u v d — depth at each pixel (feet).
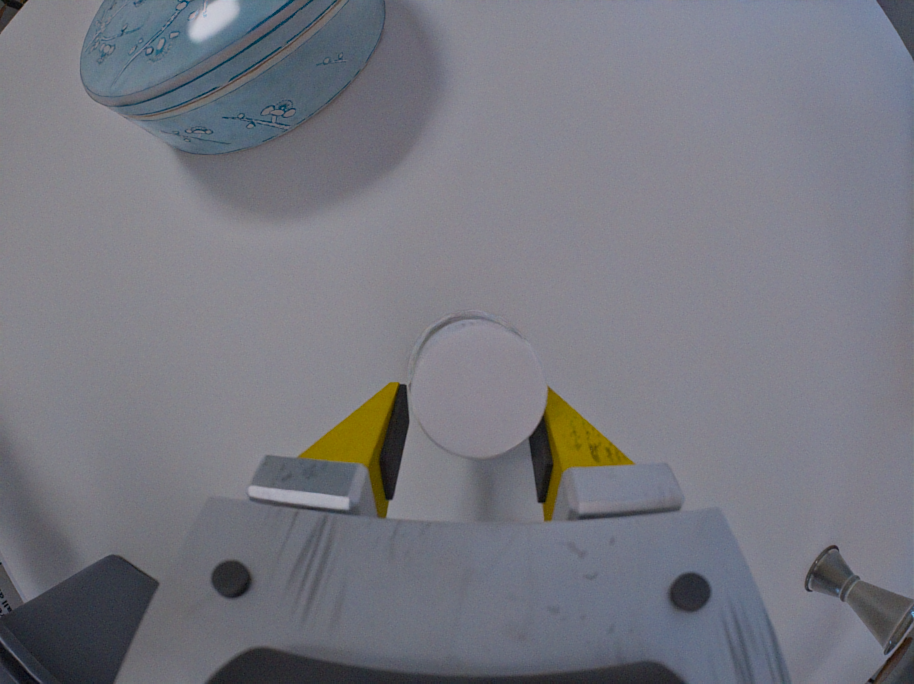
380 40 0.522
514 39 0.526
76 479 0.570
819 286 0.566
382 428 0.309
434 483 0.577
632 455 0.580
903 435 0.604
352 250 0.550
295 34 0.345
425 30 0.522
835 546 0.608
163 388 0.559
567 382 0.569
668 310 0.564
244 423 0.566
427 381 0.282
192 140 0.457
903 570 0.663
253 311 0.553
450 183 0.545
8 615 0.225
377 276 0.553
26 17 0.427
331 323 0.557
